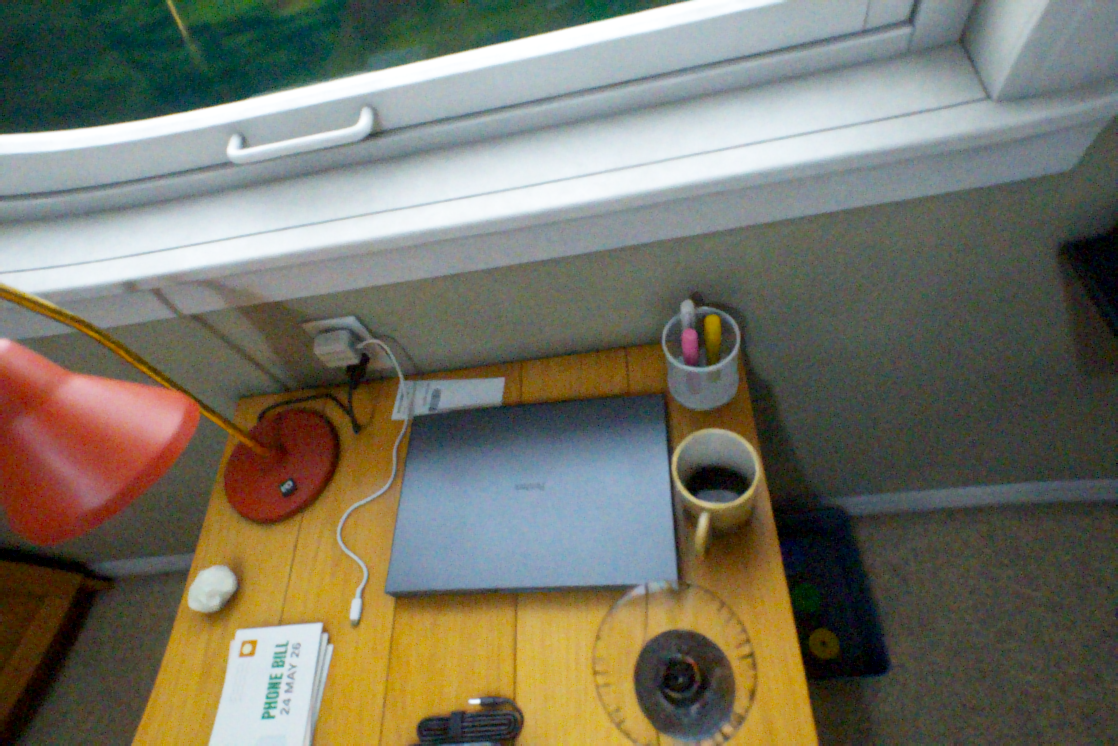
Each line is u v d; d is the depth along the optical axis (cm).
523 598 69.1
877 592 129.9
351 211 62.7
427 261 66.0
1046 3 46.4
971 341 83.2
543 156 60.8
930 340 82.9
